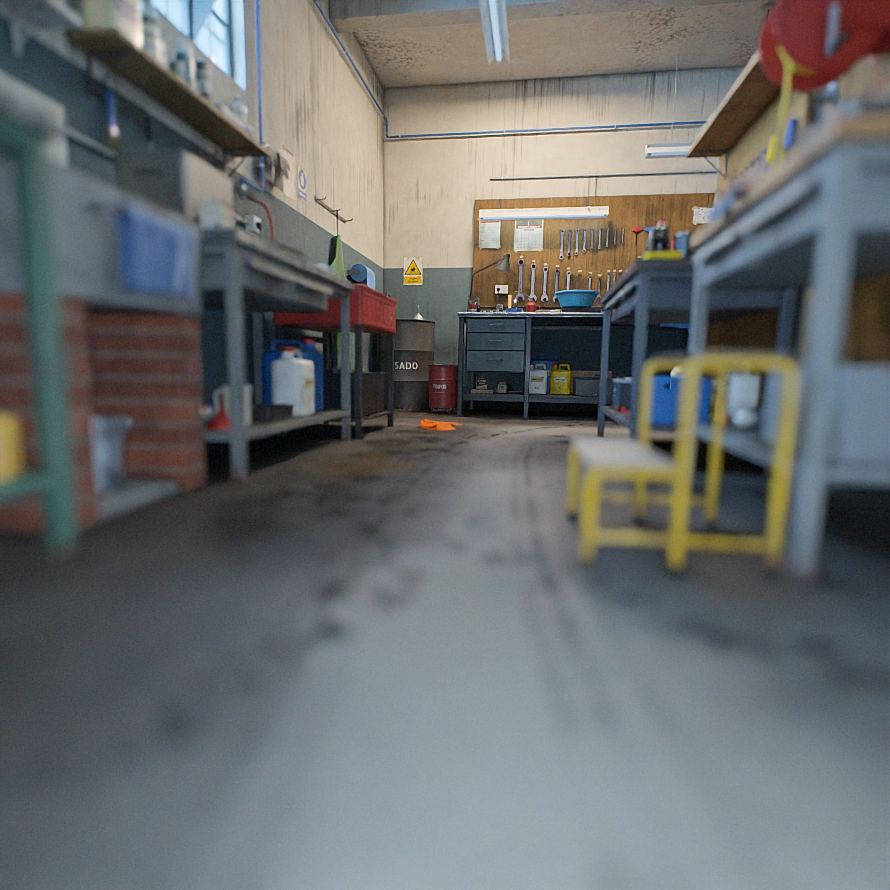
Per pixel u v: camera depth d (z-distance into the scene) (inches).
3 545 51.12
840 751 25.12
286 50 138.64
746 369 93.42
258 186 127.57
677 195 210.01
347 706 27.81
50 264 43.80
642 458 49.44
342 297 121.50
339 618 37.50
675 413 96.38
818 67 67.61
